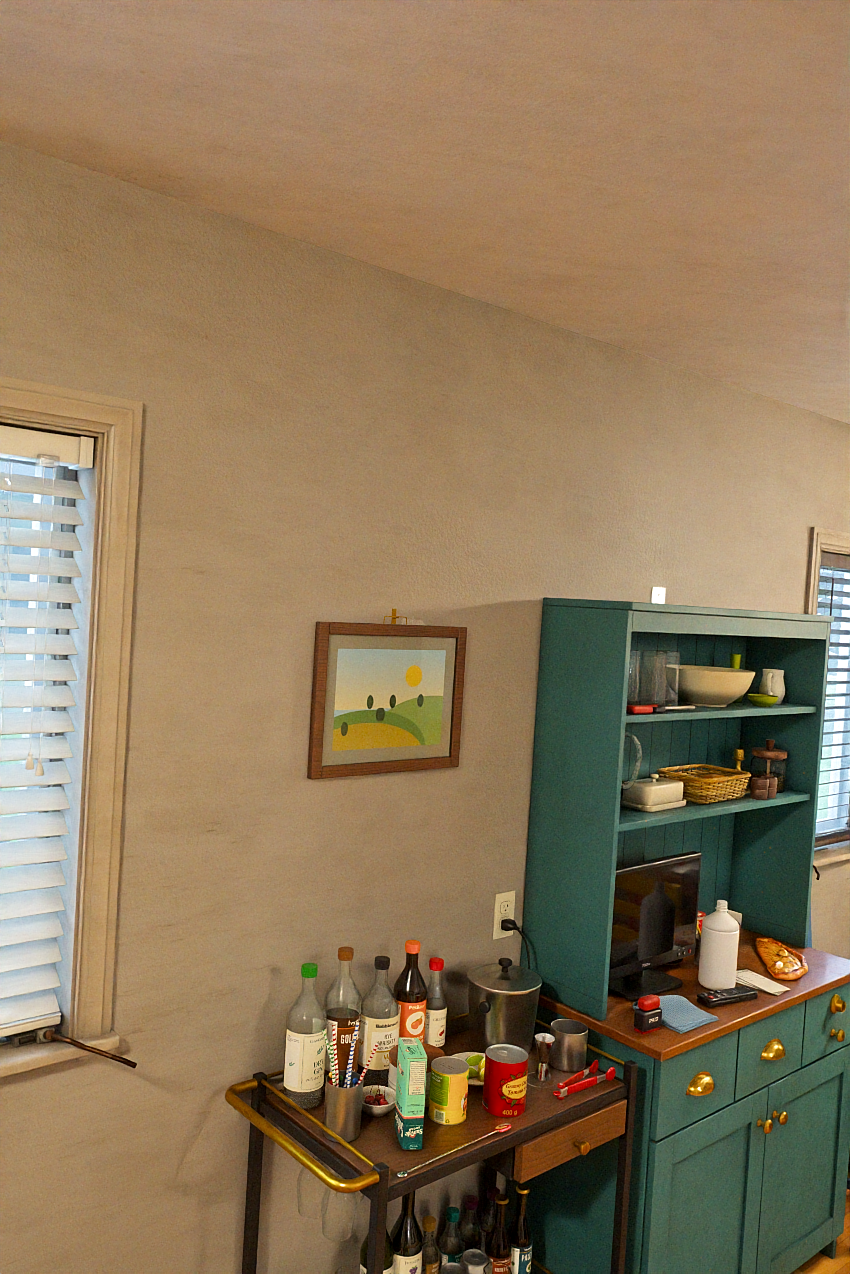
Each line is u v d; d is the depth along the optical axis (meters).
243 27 1.259
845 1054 2.810
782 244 1.875
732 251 1.926
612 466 2.680
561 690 2.474
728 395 3.013
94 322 1.743
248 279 1.934
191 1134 1.967
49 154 1.670
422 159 1.605
